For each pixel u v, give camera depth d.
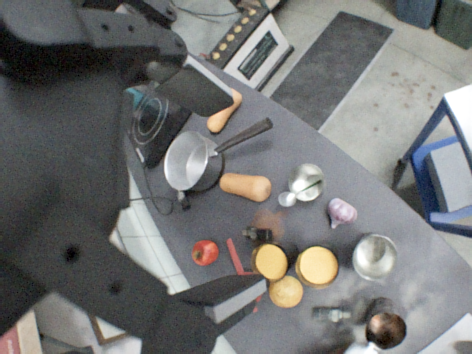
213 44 1.706
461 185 0.574
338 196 0.404
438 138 0.864
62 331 0.259
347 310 0.343
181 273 0.588
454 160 0.602
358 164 0.391
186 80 0.086
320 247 0.322
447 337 0.221
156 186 0.725
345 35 1.251
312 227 0.421
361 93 1.152
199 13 1.431
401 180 0.959
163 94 0.092
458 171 0.588
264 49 1.327
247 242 0.497
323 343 0.349
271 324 0.420
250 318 0.451
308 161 0.452
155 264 0.552
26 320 0.123
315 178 0.435
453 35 0.775
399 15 0.990
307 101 1.348
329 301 0.367
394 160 0.996
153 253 0.582
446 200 0.603
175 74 0.082
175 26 1.402
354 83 1.183
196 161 0.631
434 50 0.896
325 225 0.407
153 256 0.572
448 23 0.742
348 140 1.163
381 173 1.028
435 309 0.251
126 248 0.527
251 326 0.444
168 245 0.643
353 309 0.337
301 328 0.382
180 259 0.605
